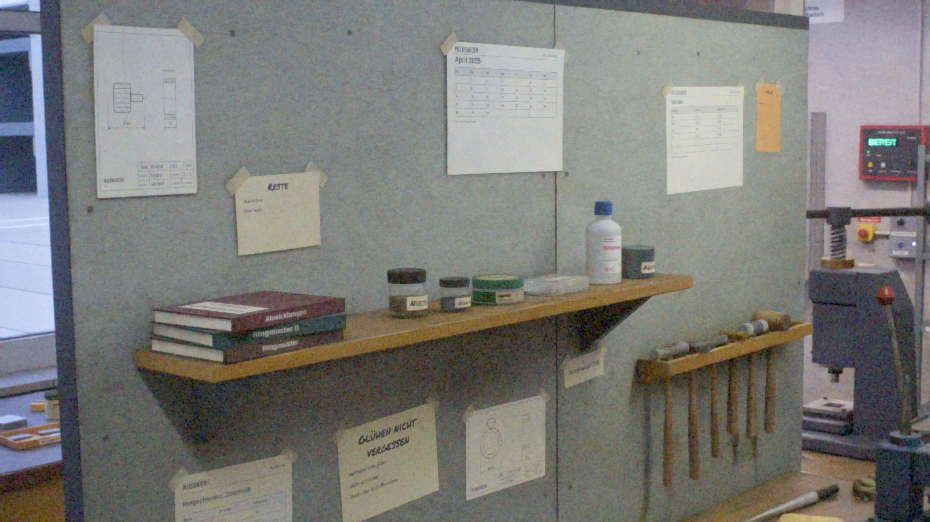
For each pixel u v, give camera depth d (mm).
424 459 2000
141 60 1563
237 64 1678
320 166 1799
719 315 2654
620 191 2355
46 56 1507
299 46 1755
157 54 1580
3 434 3422
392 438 1943
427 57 1947
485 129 2054
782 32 2781
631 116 2366
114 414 1571
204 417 1646
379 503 1931
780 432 2895
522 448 2184
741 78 2660
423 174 1958
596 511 2365
